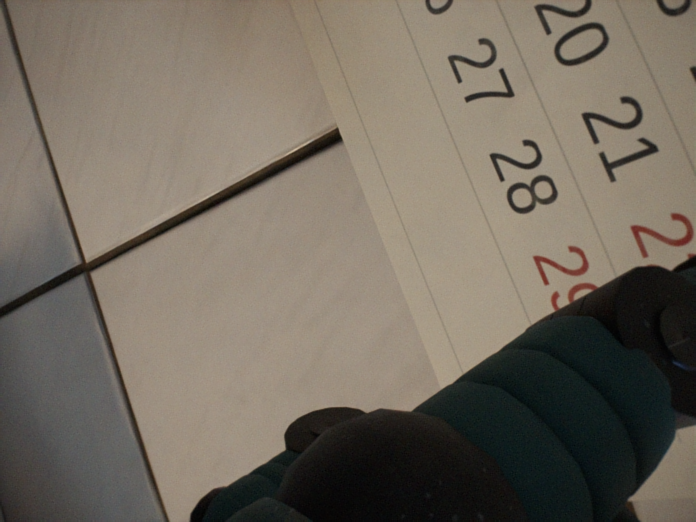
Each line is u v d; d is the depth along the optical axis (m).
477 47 0.143
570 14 0.129
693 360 0.053
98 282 0.266
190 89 0.211
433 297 0.160
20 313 0.317
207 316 0.222
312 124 0.180
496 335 0.150
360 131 0.167
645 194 0.125
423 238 0.159
